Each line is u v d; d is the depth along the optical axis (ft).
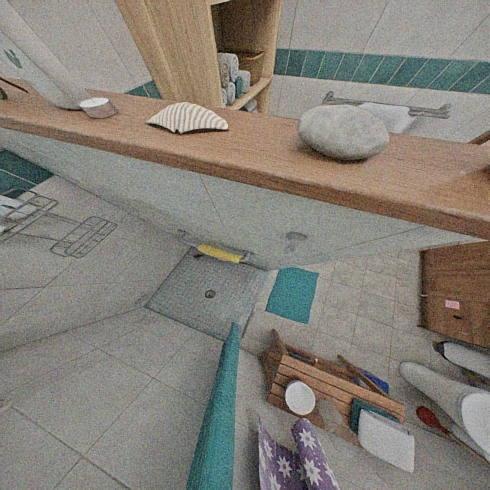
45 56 0.459
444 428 2.929
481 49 1.864
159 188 0.915
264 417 2.173
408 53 2.059
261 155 0.435
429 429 3.154
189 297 4.472
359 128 0.344
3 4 0.377
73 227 1.887
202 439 1.357
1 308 1.659
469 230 0.368
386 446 1.934
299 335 3.984
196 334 3.849
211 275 4.772
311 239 0.900
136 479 1.228
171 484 1.264
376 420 2.057
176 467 1.373
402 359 3.706
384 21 1.896
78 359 2.088
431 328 3.689
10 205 1.230
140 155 0.536
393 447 1.927
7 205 1.217
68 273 2.101
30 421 1.348
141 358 2.480
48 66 0.473
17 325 1.868
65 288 2.166
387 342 3.874
